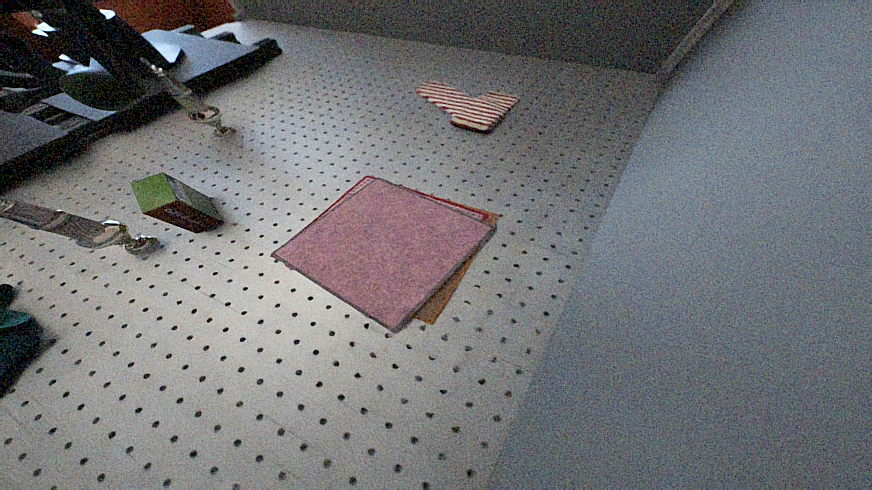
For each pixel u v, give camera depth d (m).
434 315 0.243
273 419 0.205
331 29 0.648
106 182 0.370
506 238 0.288
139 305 0.264
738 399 0.075
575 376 0.158
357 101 0.463
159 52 0.507
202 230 0.310
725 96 0.198
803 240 0.085
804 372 0.066
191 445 0.198
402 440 0.194
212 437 0.201
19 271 0.293
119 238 0.267
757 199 0.112
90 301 0.269
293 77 0.520
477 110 0.404
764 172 0.118
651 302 0.135
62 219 0.232
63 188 0.367
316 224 0.301
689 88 0.291
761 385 0.072
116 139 0.428
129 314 0.259
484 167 0.352
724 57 0.250
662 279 0.138
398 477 0.183
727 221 0.120
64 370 0.233
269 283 0.271
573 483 0.111
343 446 0.194
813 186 0.093
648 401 0.102
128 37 0.450
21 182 0.379
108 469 0.193
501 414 0.200
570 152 0.361
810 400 0.062
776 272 0.087
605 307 0.174
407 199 0.315
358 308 0.244
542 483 0.129
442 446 0.191
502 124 0.403
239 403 0.216
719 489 0.067
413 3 0.517
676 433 0.085
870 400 0.054
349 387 0.215
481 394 0.208
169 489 0.185
